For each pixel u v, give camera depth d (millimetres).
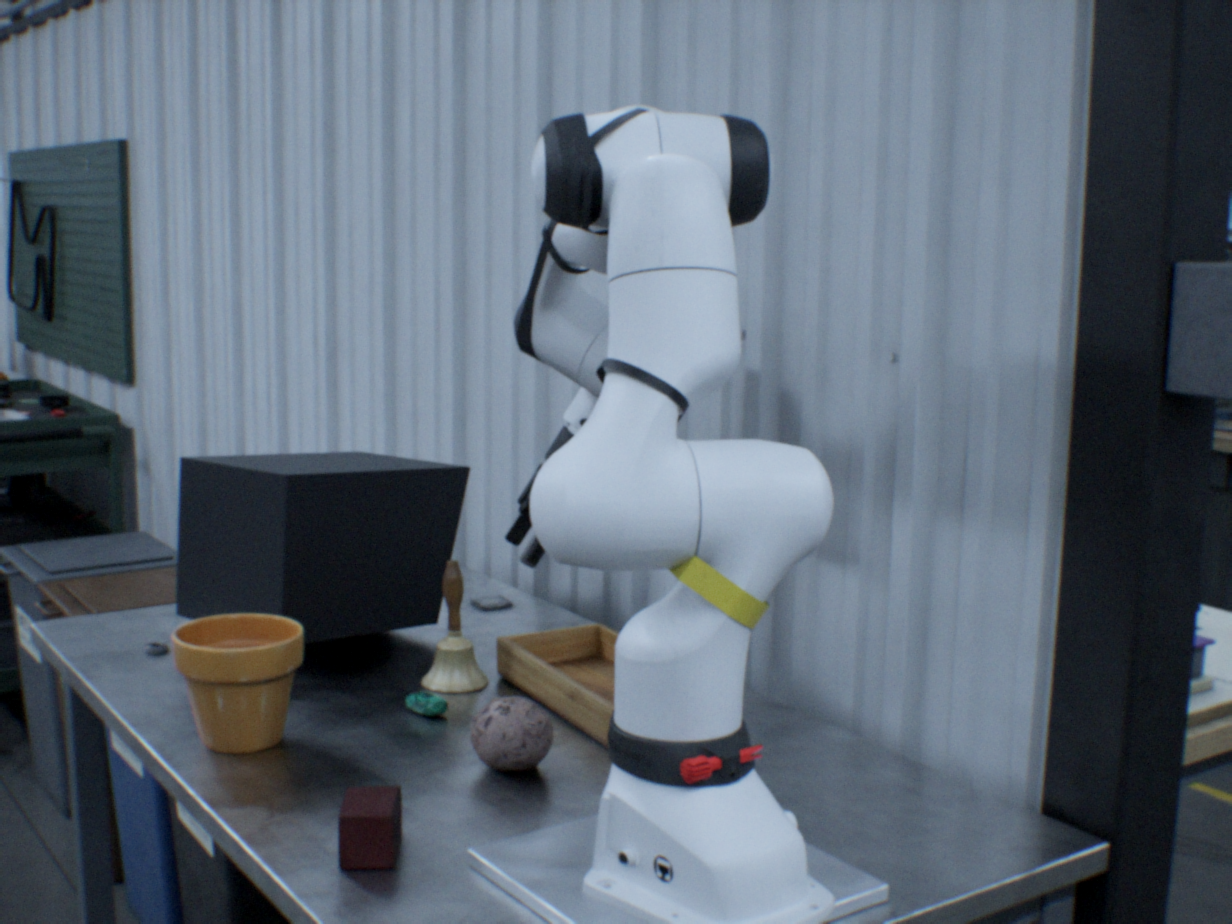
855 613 1727
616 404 1228
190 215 3522
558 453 1233
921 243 1570
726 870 1195
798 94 1739
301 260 3026
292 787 1529
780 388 1814
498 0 2290
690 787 1238
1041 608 1495
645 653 1243
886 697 1675
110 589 3296
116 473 4050
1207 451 1399
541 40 2169
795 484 1234
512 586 2400
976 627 1573
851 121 1670
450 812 1475
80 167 4246
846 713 1754
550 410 2265
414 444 2656
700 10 1877
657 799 1242
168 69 3620
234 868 2451
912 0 1574
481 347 2414
